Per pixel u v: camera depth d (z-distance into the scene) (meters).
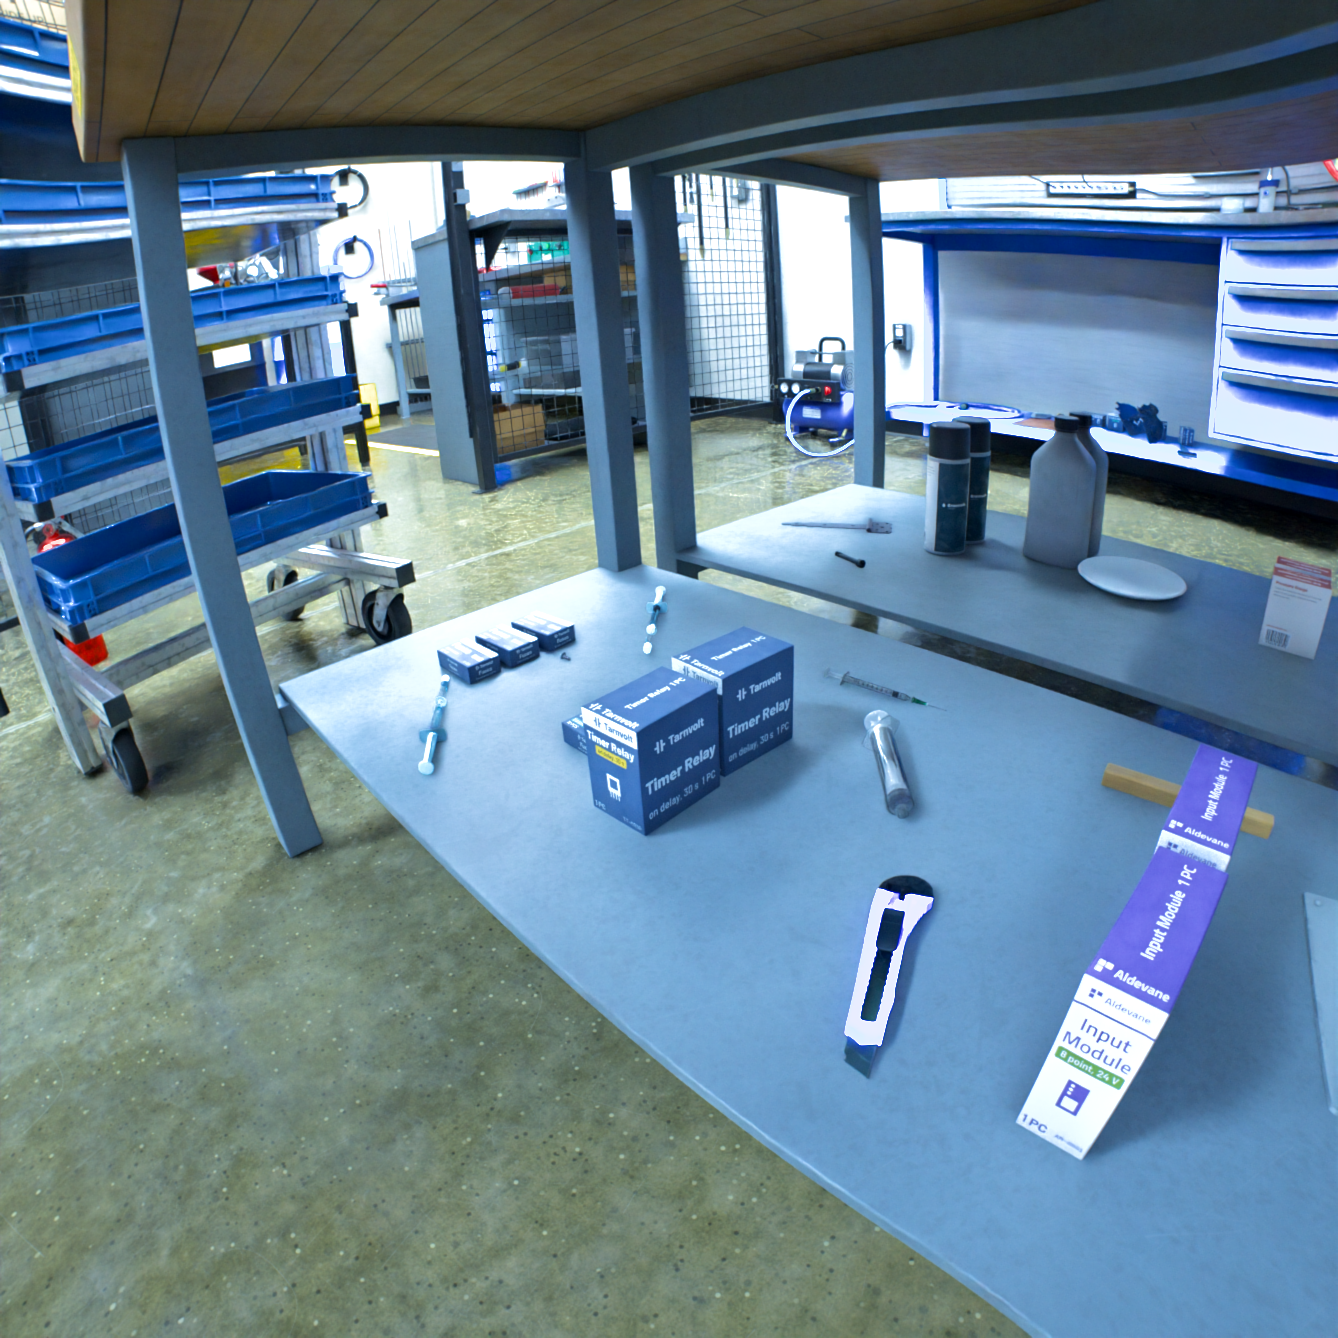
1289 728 0.616
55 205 0.742
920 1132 0.336
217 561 0.749
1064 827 0.544
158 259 0.603
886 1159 0.325
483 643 0.906
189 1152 0.511
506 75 0.611
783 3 0.467
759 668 0.639
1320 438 1.531
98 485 0.887
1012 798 0.586
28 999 0.649
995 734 0.675
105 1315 0.394
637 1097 0.588
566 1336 0.395
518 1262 0.447
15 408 3.757
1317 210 1.341
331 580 1.486
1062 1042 0.294
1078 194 2.115
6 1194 0.463
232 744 1.173
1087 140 0.814
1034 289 2.545
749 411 3.864
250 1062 0.610
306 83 0.527
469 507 2.518
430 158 0.783
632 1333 0.396
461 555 2.021
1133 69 0.427
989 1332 0.370
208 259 1.198
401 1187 0.504
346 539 1.475
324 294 1.139
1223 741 0.960
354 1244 0.452
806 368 3.100
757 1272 0.432
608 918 0.508
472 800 0.644
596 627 0.966
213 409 1.027
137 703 1.337
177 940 0.757
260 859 0.899
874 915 0.475
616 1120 0.567
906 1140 0.333
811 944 0.472
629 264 3.043
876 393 1.487
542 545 2.043
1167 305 2.175
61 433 1.681
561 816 0.617
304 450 4.210
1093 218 1.761
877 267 1.383
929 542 1.141
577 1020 0.669
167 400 0.660
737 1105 0.367
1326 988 0.351
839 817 0.589
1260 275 1.503
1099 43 0.435
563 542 2.053
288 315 1.084
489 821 0.616
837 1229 0.457
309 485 1.434
